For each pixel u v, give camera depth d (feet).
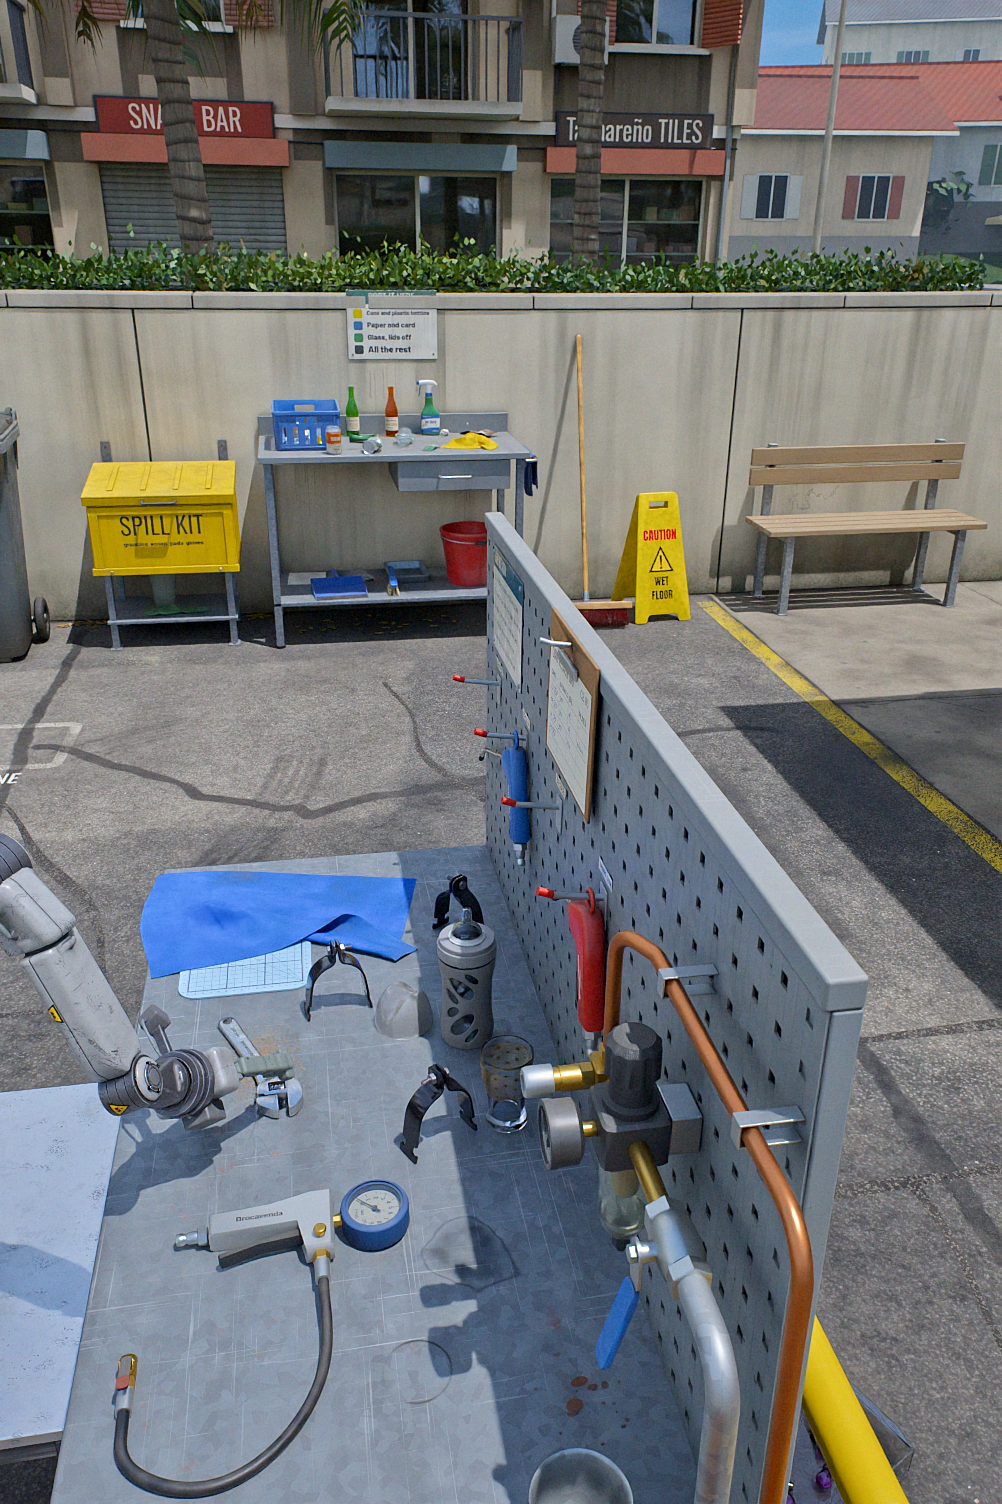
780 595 19.390
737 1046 2.638
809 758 14.225
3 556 16.335
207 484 17.069
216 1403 3.330
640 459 19.428
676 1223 2.599
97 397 17.578
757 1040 2.513
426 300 17.809
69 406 17.562
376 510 18.998
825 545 20.655
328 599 17.618
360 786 13.389
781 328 18.959
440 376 18.319
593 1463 2.990
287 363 17.848
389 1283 3.702
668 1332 3.363
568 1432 3.259
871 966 10.214
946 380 19.812
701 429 19.404
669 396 19.085
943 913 11.022
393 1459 3.185
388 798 13.115
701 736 14.812
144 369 17.533
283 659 17.294
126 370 17.496
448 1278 3.721
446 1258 3.790
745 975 2.558
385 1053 4.720
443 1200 4.014
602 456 19.293
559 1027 4.644
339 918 5.537
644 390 18.973
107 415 17.704
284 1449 3.209
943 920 10.910
